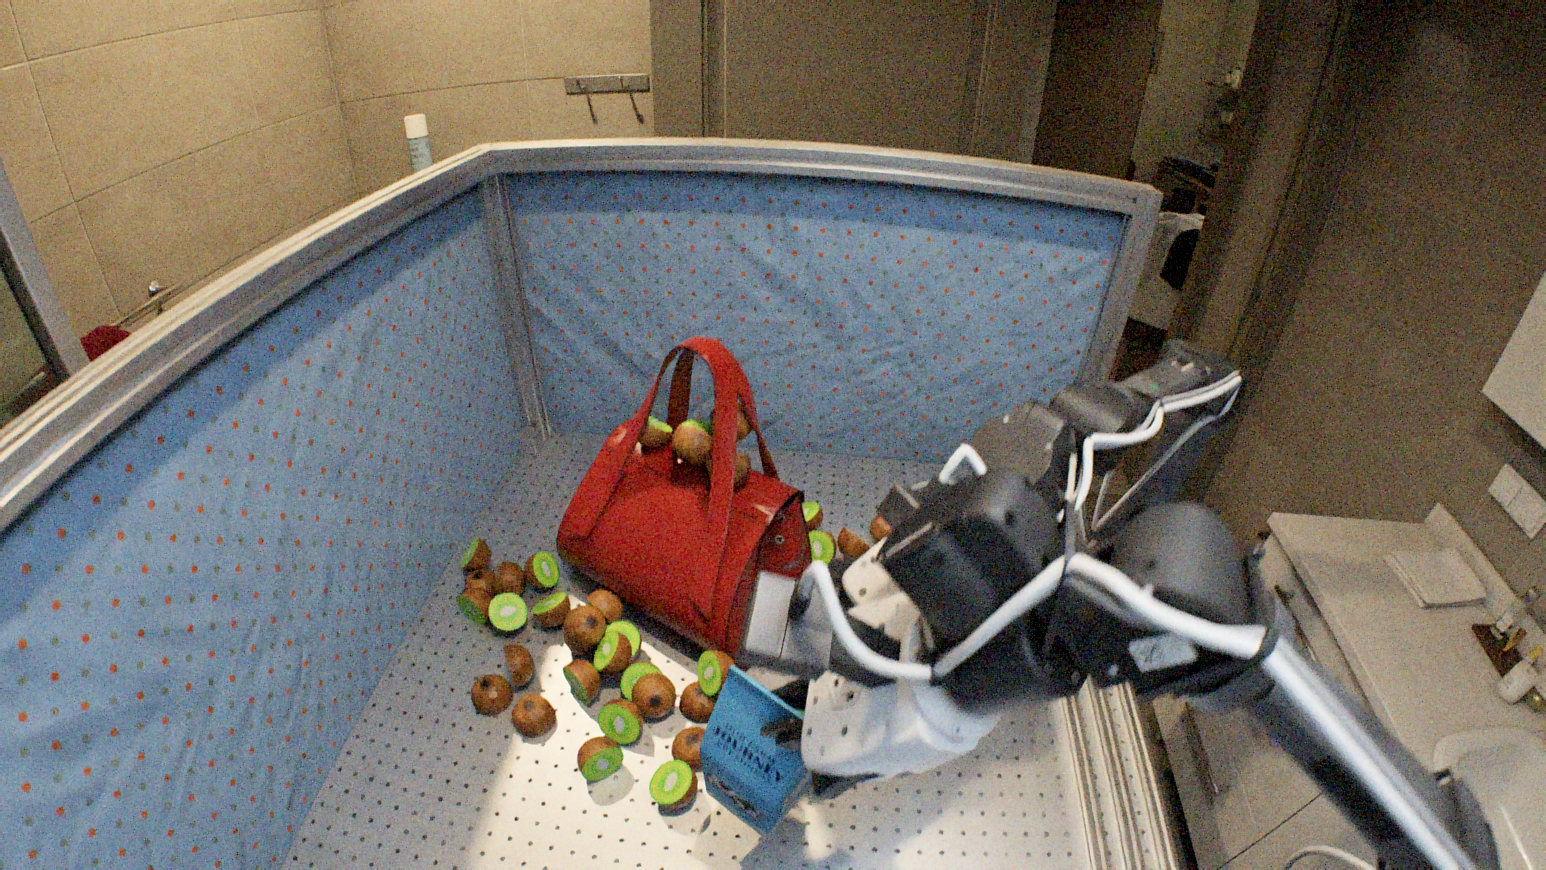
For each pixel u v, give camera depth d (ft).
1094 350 3.207
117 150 3.047
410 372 2.683
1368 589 3.298
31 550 1.017
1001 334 3.359
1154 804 2.138
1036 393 3.553
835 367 3.605
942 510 0.907
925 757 0.997
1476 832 0.637
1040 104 11.437
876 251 3.163
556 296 3.497
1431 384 3.812
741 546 2.548
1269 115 5.251
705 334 3.562
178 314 1.395
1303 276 5.421
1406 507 4.042
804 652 0.964
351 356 2.265
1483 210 3.159
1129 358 9.764
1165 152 19.282
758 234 3.175
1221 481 6.946
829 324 3.446
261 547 1.855
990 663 0.903
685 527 2.653
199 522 1.580
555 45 4.931
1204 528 0.725
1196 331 6.964
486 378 3.396
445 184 2.576
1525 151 2.703
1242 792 3.790
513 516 3.448
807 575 0.900
